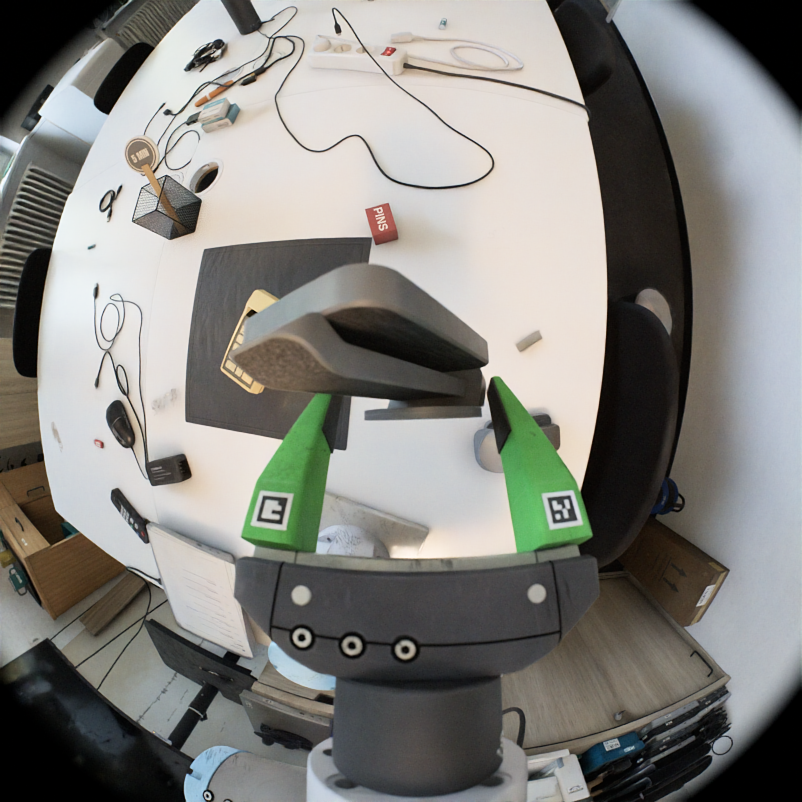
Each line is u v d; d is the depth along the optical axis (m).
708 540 0.686
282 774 0.063
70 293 0.427
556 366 0.360
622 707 0.394
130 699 0.389
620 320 0.351
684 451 0.957
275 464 0.098
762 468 0.509
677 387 0.288
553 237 0.341
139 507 0.460
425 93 0.323
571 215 0.334
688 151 0.699
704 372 0.875
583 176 0.323
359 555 0.338
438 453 0.382
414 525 0.385
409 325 0.076
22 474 0.808
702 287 0.859
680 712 0.265
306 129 0.343
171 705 0.466
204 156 0.356
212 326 0.385
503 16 0.275
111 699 0.336
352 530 0.374
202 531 0.427
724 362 0.753
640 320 0.317
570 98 0.307
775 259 0.416
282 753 0.458
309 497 0.095
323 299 0.065
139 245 0.400
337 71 0.330
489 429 0.348
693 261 0.893
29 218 0.685
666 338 0.291
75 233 0.411
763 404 0.540
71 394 0.453
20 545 0.443
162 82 0.351
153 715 0.385
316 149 0.347
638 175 0.936
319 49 0.281
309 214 0.360
